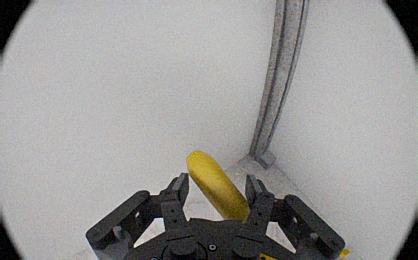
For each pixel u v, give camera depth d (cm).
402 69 7.8
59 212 17.0
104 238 5.6
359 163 19.8
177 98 19.5
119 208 8.2
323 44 17.4
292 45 19.5
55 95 9.7
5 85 5.0
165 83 17.1
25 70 6.2
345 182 24.1
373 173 17.3
